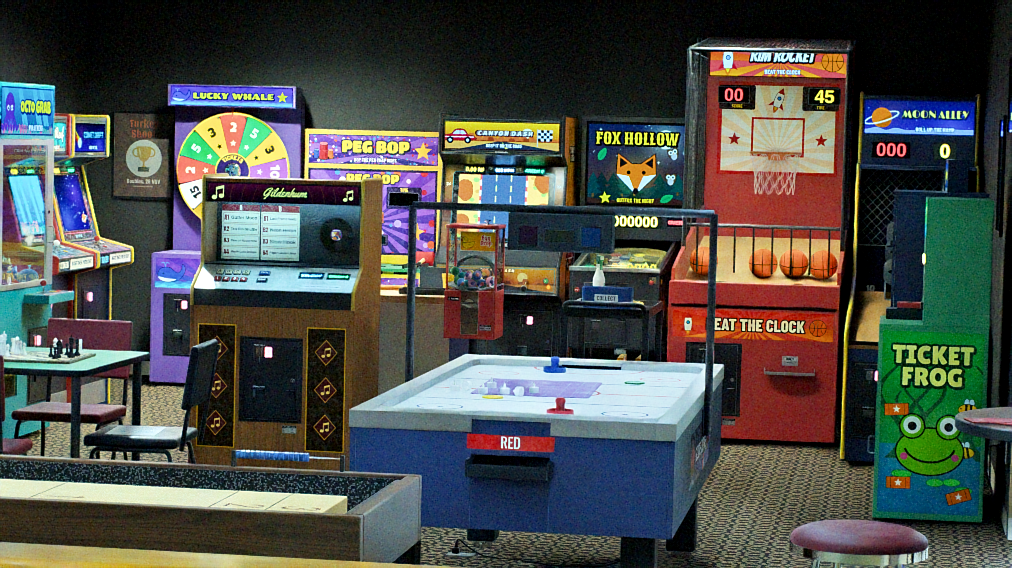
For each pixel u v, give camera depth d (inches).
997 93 527.62
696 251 575.61
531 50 642.00
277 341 467.33
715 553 397.33
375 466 320.79
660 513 314.90
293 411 467.60
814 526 241.43
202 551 234.41
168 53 658.36
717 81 628.15
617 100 639.01
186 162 646.80
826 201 625.31
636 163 625.68
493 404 341.66
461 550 394.01
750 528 424.24
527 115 643.17
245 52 654.82
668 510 314.71
